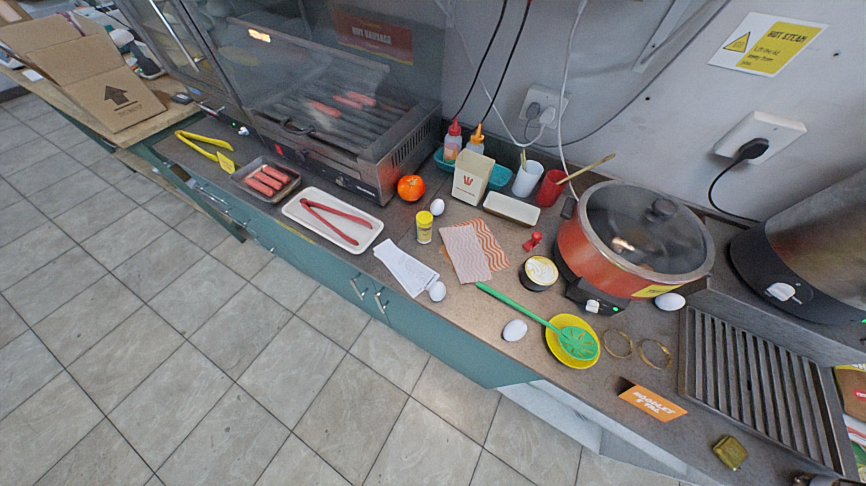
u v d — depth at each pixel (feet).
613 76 1.954
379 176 2.250
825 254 1.470
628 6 1.662
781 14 1.404
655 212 1.642
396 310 3.074
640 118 2.057
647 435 1.635
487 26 2.132
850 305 1.484
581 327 1.964
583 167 2.499
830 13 1.330
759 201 2.055
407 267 2.256
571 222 1.953
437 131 2.917
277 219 2.525
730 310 1.890
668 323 2.033
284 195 2.641
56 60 2.772
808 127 1.646
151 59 4.137
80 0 5.576
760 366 1.811
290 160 2.903
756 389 1.729
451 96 2.757
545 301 2.113
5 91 8.388
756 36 1.493
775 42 1.475
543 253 2.368
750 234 1.872
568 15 1.836
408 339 4.288
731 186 2.077
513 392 3.869
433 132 2.837
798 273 1.583
